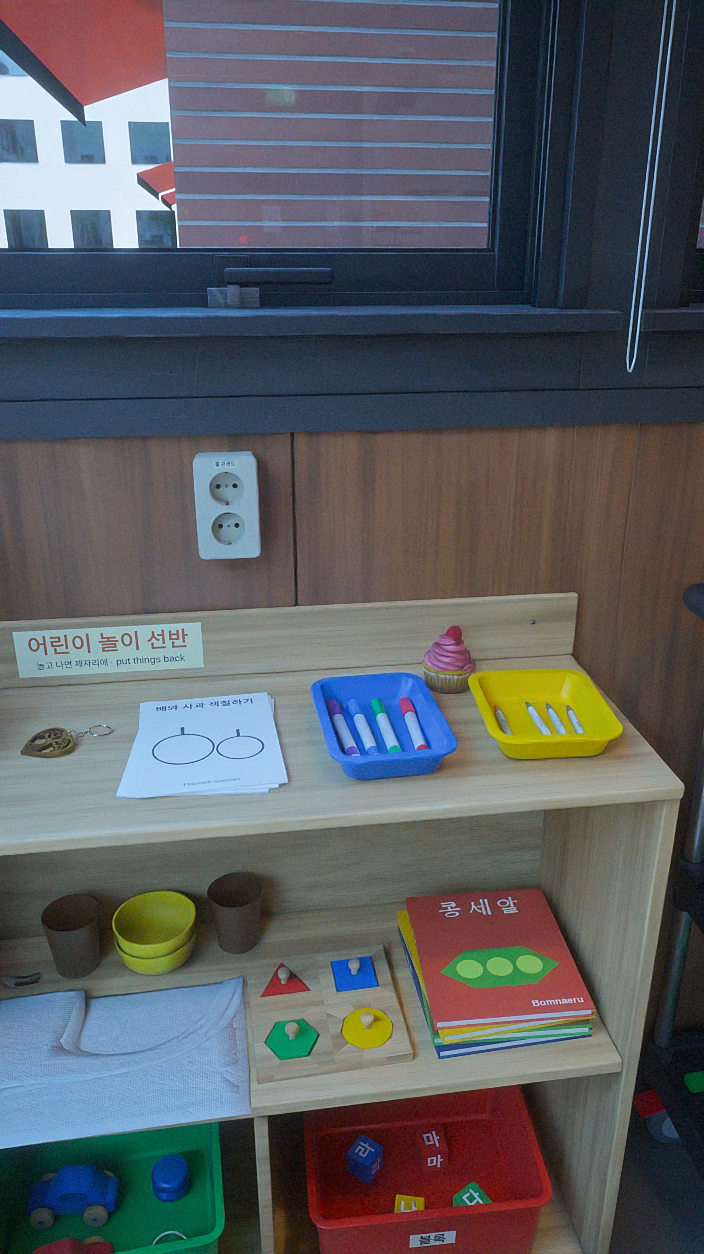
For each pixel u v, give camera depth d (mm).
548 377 1076
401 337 1032
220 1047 1083
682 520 1171
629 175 1004
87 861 1228
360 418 1055
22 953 1229
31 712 1056
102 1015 1128
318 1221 1146
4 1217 1260
